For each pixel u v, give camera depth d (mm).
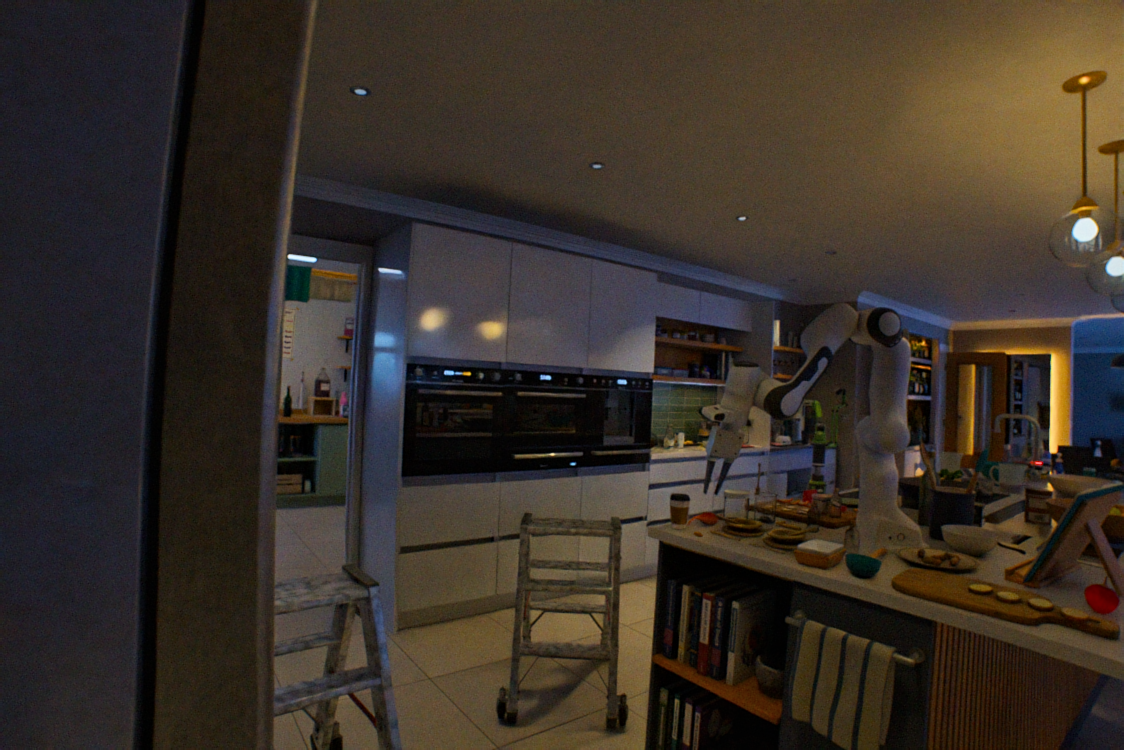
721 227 3820
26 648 264
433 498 3056
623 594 3722
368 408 3353
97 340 282
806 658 1294
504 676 2551
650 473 4031
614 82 2026
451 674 2537
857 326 1654
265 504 377
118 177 287
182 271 345
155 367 346
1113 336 7895
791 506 2080
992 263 4180
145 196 295
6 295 260
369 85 2093
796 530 1810
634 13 1611
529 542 2577
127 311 291
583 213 3690
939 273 4659
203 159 351
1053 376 6649
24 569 264
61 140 272
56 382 272
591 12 1618
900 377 1612
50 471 270
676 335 4782
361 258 3412
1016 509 2194
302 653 2610
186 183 345
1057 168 2410
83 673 277
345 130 2505
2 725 259
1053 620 1039
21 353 263
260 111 371
